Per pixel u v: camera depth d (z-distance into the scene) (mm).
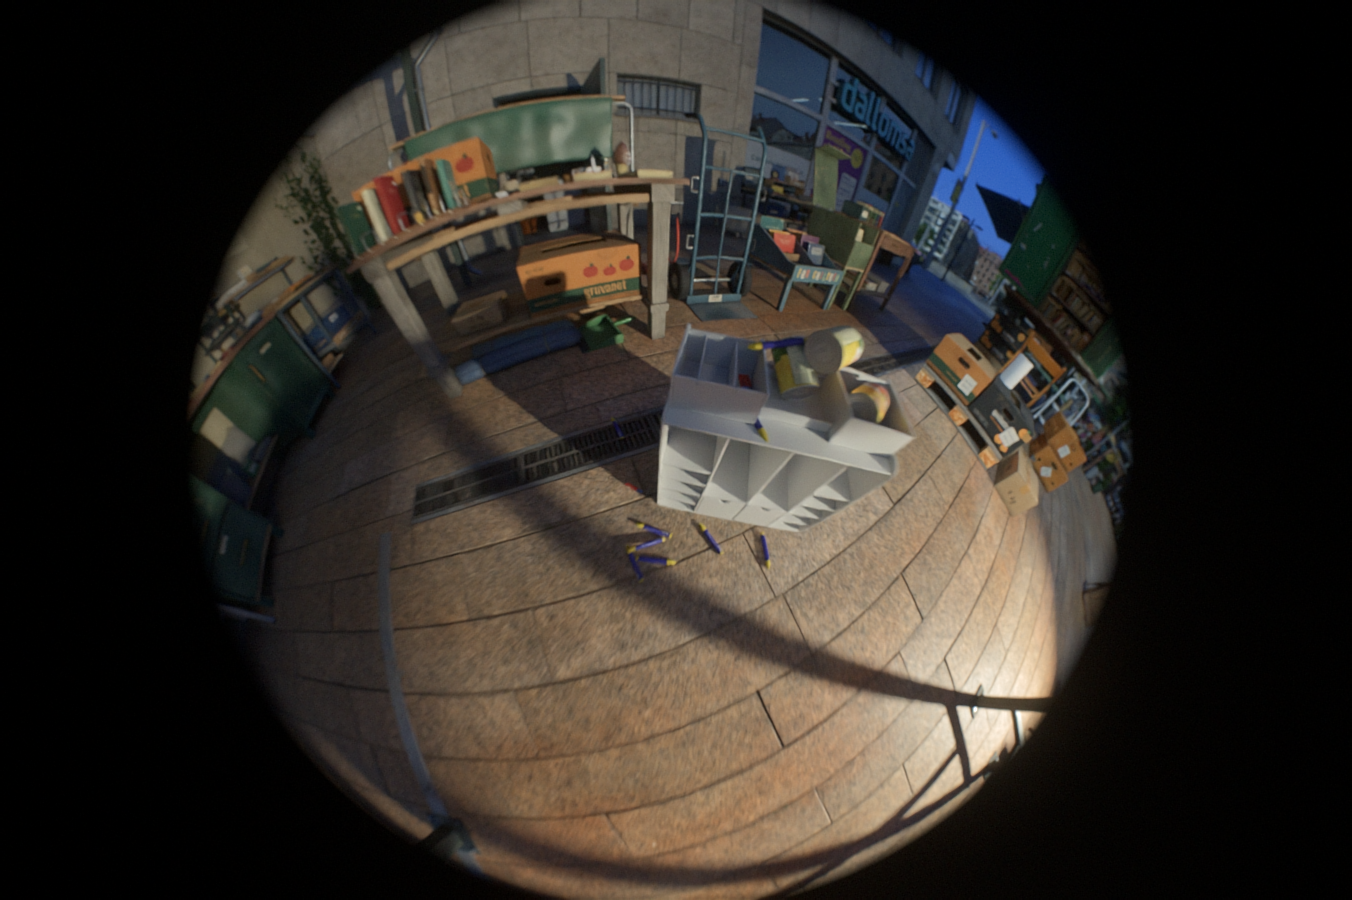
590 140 666
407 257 468
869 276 1689
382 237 364
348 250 1236
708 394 383
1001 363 1285
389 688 313
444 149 319
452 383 926
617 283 980
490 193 528
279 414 541
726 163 2479
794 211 2699
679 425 409
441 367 833
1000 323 1149
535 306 912
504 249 2628
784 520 647
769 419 422
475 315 858
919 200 3047
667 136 1999
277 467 641
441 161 300
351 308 1524
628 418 928
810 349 375
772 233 1306
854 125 2270
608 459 830
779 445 392
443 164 313
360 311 1289
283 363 528
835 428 380
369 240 367
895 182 2876
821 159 970
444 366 851
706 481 573
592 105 515
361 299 1677
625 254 882
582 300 983
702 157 742
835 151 861
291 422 634
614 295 1024
